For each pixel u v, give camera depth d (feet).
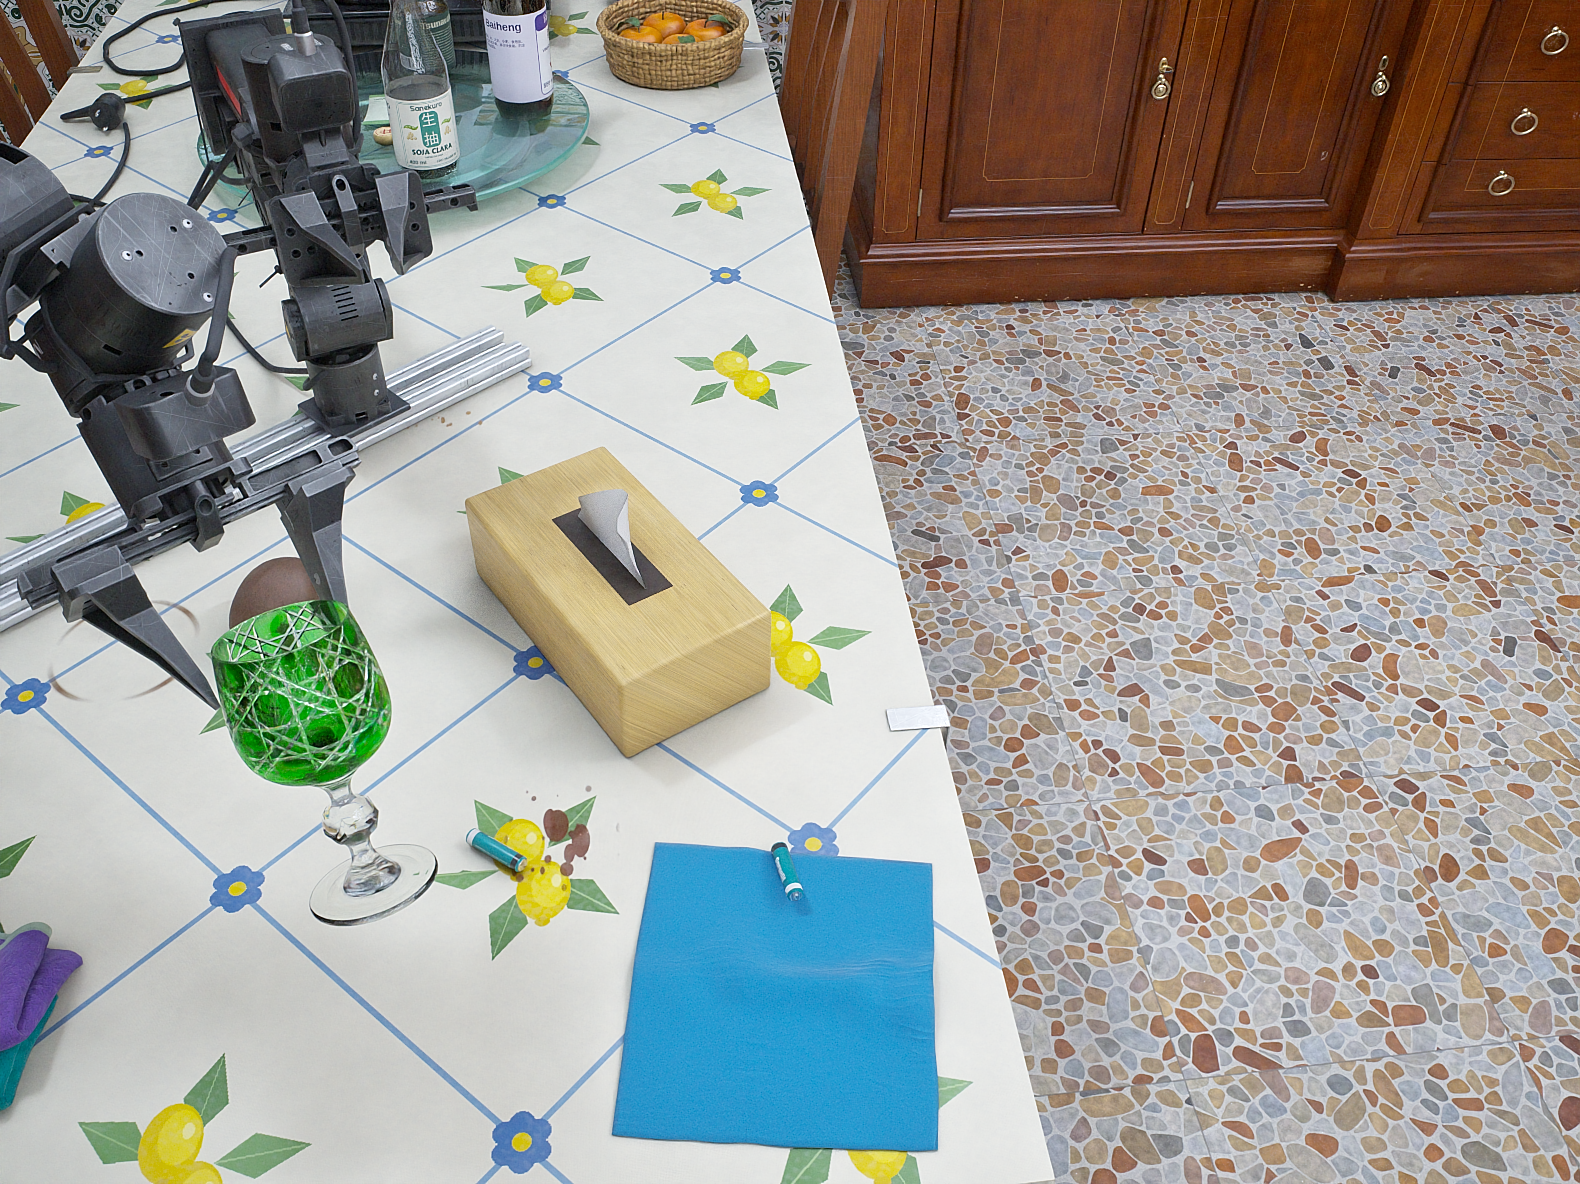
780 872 2.764
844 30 5.726
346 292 3.511
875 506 3.704
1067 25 8.086
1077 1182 4.815
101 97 5.338
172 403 1.869
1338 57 8.405
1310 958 5.512
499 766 3.007
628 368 4.176
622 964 2.647
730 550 3.559
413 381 4.028
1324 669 6.737
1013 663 6.728
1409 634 6.934
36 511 3.622
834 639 3.324
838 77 5.294
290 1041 2.508
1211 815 6.050
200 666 3.213
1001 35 8.084
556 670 3.206
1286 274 9.331
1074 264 9.093
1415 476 7.923
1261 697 6.589
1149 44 8.173
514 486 3.344
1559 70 8.455
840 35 5.738
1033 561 7.296
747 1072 2.481
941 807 2.947
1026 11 8.002
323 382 3.702
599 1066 2.488
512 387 4.089
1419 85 8.395
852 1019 2.551
